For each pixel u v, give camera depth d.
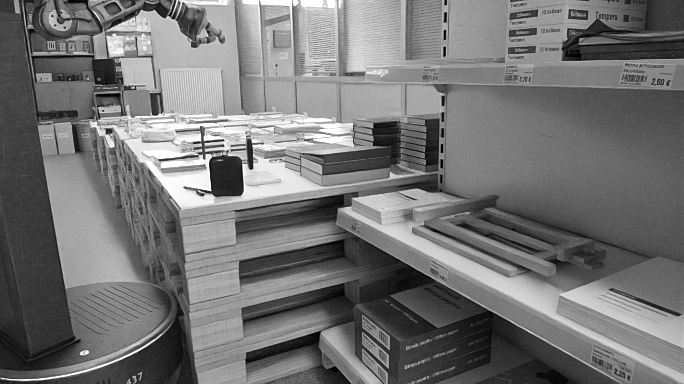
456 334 1.221
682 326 0.673
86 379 1.154
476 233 1.071
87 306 1.437
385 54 4.076
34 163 1.117
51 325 1.193
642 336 0.666
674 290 0.782
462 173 1.491
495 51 1.310
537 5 0.872
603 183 1.081
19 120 1.081
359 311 1.287
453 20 1.437
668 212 0.963
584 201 1.130
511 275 0.929
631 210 1.031
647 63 0.688
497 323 1.440
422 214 1.161
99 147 4.297
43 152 5.788
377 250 1.568
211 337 1.353
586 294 0.777
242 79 7.485
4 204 1.077
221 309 1.351
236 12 7.328
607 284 0.811
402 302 1.321
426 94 3.602
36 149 1.117
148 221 1.985
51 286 1.182
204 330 1.339
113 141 3.306
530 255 0.939
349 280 1.540
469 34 1.387
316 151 1.564
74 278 2.251
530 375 1.240
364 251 1.544
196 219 1.268
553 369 1.262
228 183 1.339
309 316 1.531
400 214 1.282
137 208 2.307
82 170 4.844
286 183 1.497
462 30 1.410
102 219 3.174
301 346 1.666
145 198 1.962
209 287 1.321
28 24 5.902
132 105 6.153
